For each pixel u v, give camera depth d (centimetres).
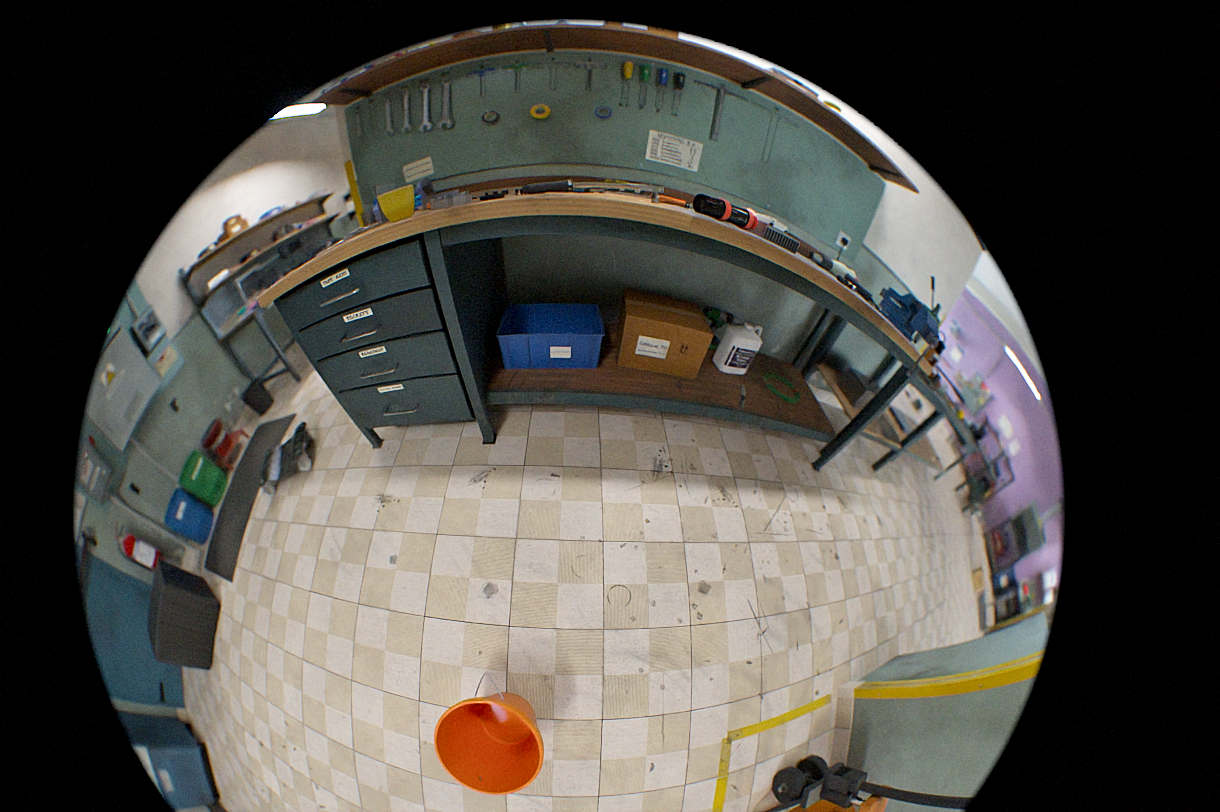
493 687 76.3
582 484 106.8
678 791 59.8
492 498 103.4
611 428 118.9
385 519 98.4
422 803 53.9
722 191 49.1
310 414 126.0
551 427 118.2
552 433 116.8
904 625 76.9
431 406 91.9
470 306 72.2
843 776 30.8
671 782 61.8
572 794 60.8
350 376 72.8
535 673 78.9
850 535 100.8
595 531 99.1
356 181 34.2
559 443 114.6
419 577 89.9
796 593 89.5
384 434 116.6
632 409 124.5
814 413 104.3
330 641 76.5
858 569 92.9
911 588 85.9
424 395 86.5
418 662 77.7
